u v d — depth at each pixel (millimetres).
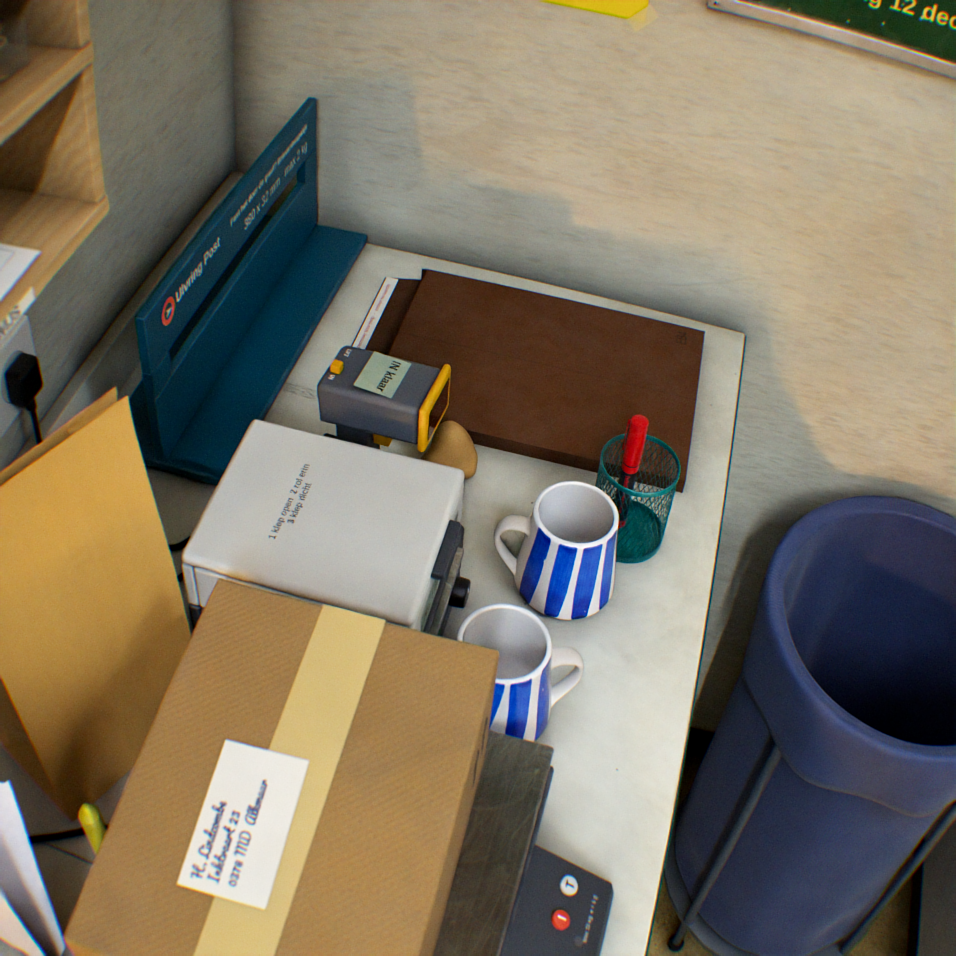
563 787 977
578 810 962
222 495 967
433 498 986
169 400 1156
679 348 1381
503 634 1022
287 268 1429
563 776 985
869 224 1314
